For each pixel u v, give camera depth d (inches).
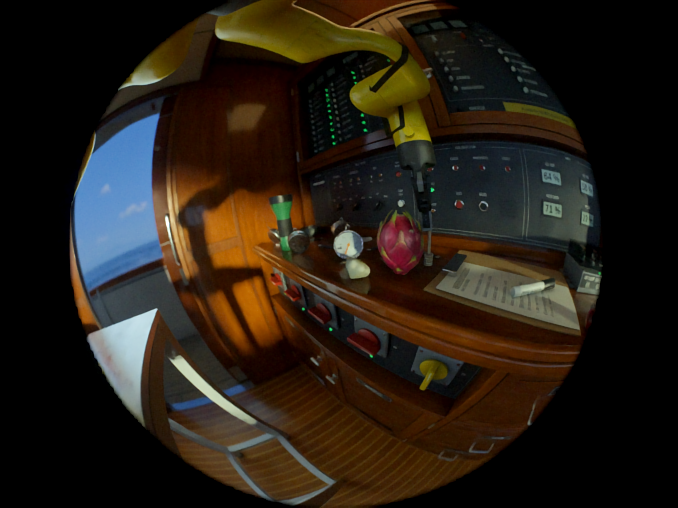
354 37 3.15
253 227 28.01
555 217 5.06
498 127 6.79
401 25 5.50
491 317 5.34
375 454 10.91
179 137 15.01
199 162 19.13
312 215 34.02
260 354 30.44
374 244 20.22
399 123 9.35
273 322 32.52
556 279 3.95
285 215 21.13
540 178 5.72
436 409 6.90
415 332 6.41
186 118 14.53
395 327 7.20
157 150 13.74
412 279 10.96
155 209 16.33
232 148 22.56
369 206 23.14
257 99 22.56
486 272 8.97
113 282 17.22
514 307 4.81
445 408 6.60
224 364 26.36
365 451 12.08
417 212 18.03
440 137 12.03
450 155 12.92
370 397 13.60
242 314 27.66
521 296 5.17
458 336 4.75
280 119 27.19
